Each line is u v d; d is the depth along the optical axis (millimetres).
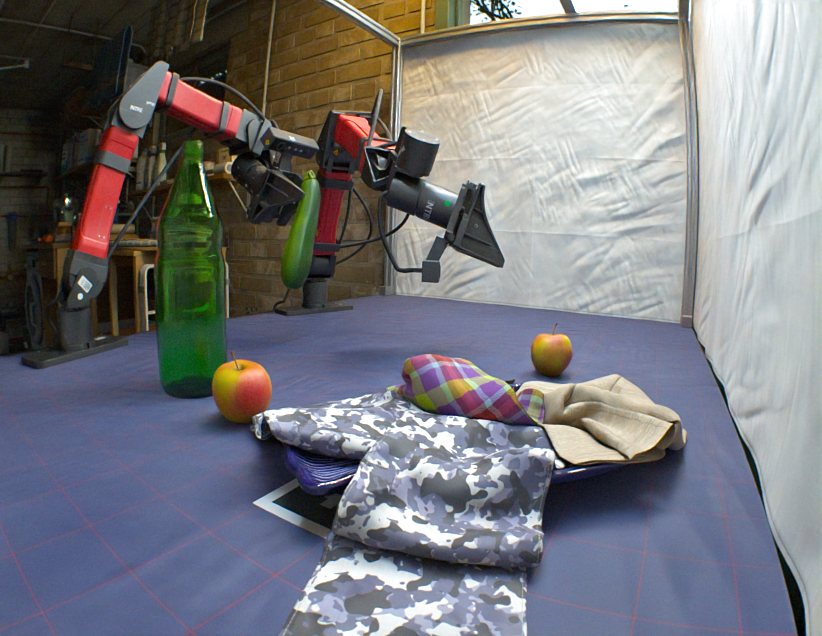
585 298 1248
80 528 219
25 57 2076
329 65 1728
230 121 775
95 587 175
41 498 235
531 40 1243
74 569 182
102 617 157
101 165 592
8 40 1771
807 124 228
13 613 132
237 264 2096
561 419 360
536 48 1239
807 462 203
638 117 1126
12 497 223
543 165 1274
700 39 805
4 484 234
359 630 185
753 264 420
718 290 691
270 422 310
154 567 205
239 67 2014
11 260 3178
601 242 1212
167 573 203
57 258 2027
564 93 1219
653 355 761
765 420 327
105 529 226
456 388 366
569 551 250
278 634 176
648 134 1119
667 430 319
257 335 828
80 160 2468
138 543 222
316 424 323
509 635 183
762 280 380
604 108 1166
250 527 262
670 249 1123
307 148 820
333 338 834
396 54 1431
